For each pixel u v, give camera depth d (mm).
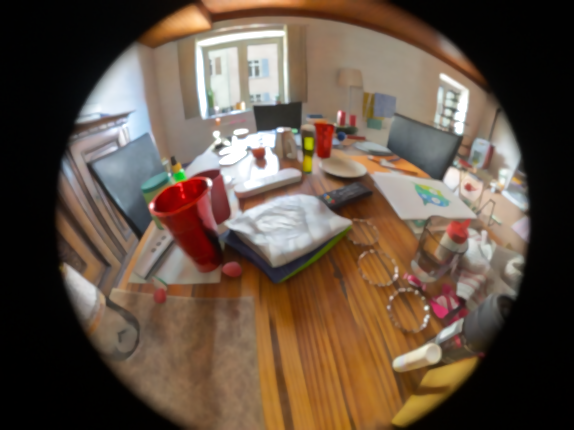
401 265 252
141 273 217
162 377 112
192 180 231
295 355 160
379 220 348
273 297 225
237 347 164
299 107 1337
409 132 659
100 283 559
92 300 85
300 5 1074
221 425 83
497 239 259
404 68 1829
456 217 319
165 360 131
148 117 1526
